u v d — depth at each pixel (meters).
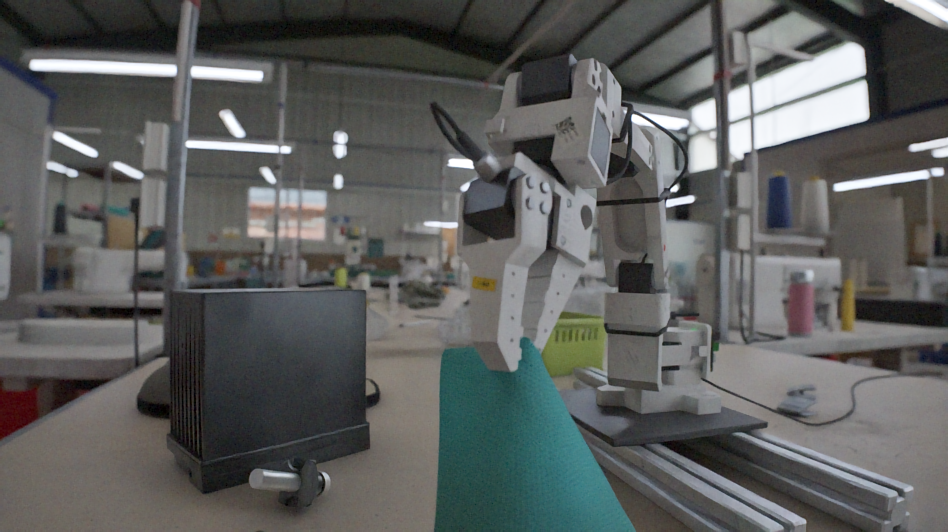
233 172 9.874
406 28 10.826
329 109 10.393
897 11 7.162
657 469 0.345
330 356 0.423
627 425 0.417
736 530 0.275
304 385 0.404
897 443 0.447
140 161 9.378
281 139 2.503
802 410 0.551
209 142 3.893
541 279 0.252
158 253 2.605
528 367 0.229
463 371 0.243
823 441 0.468
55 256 8.797
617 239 0.446
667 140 12.685
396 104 10.698
